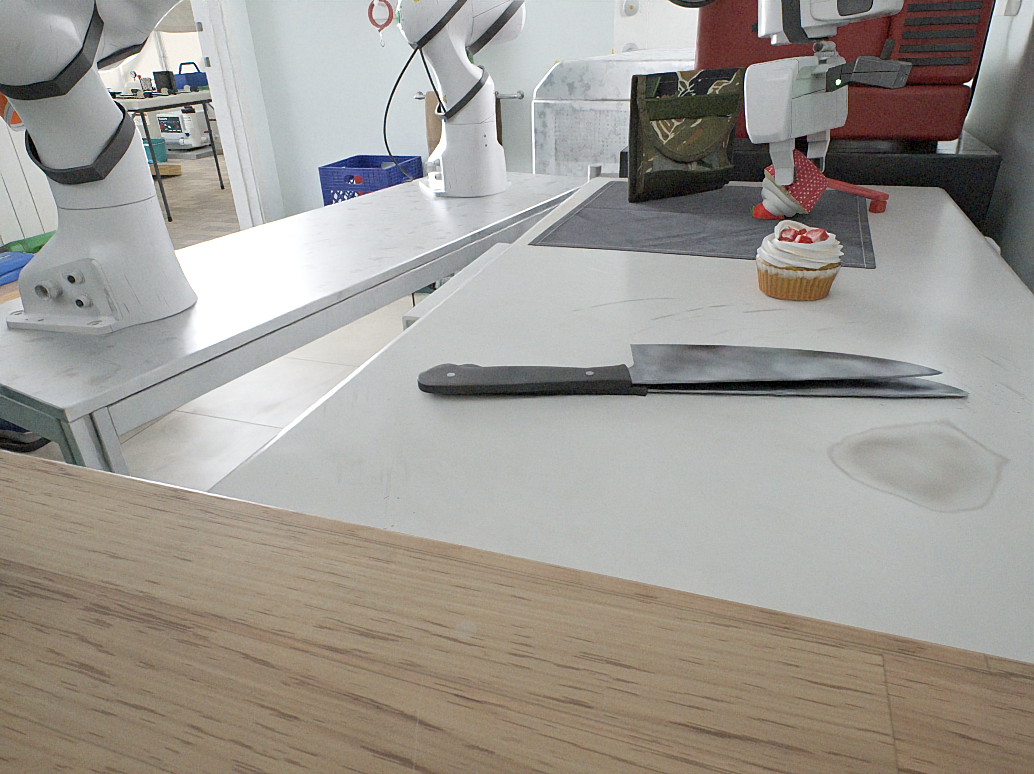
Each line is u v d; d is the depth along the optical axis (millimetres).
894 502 332
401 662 183
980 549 301
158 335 835
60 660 188
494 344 514
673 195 908
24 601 208
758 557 302
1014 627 263
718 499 339
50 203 2384
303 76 3207
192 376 792
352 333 2778
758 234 744
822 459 367
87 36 741
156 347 802
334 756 160
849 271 631
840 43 958
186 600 206
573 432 400
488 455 381
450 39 1317
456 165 1437
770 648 183
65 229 831
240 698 175
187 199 5211
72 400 691
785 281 562
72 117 761
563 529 323
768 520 324
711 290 600
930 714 164
